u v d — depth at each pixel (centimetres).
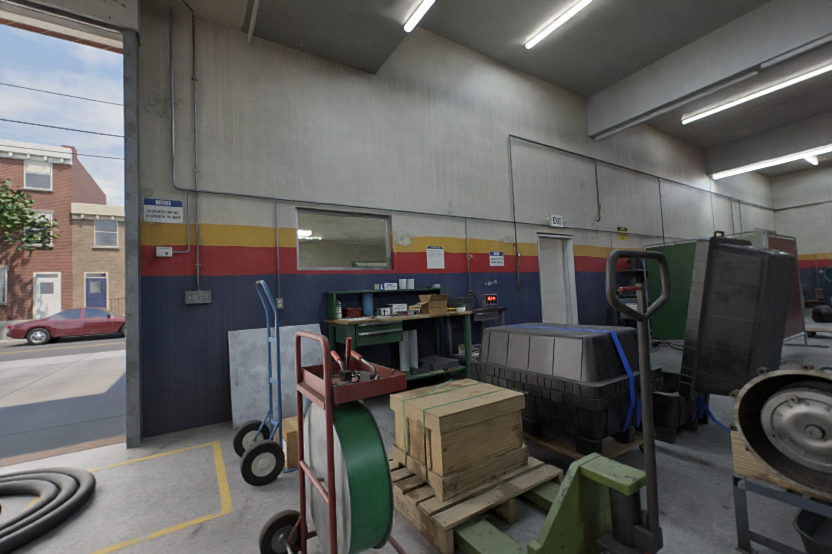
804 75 655.3
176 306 325.0
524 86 607.1
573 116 678.0
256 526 177.8
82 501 200.7
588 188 688.6
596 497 137.5
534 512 178.3
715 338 223.9
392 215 452.2
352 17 358.5
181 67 339.7
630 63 599.3
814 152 839.9
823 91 720.8
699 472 208.2
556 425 219.3
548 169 626.8
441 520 154.8
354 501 117.2
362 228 759.2
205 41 352.1
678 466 216.1
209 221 343.5
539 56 569.9
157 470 244.3
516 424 199.2
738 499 146.8
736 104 757.0
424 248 475.0
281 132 385.5
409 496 174.5
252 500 201.5
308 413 155.1
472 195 527.1
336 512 126.1
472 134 535.3
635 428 235.8
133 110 301.4
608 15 490.6
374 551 156.3
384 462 126.2
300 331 149.3
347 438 126.3
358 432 129.4
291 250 382.8
